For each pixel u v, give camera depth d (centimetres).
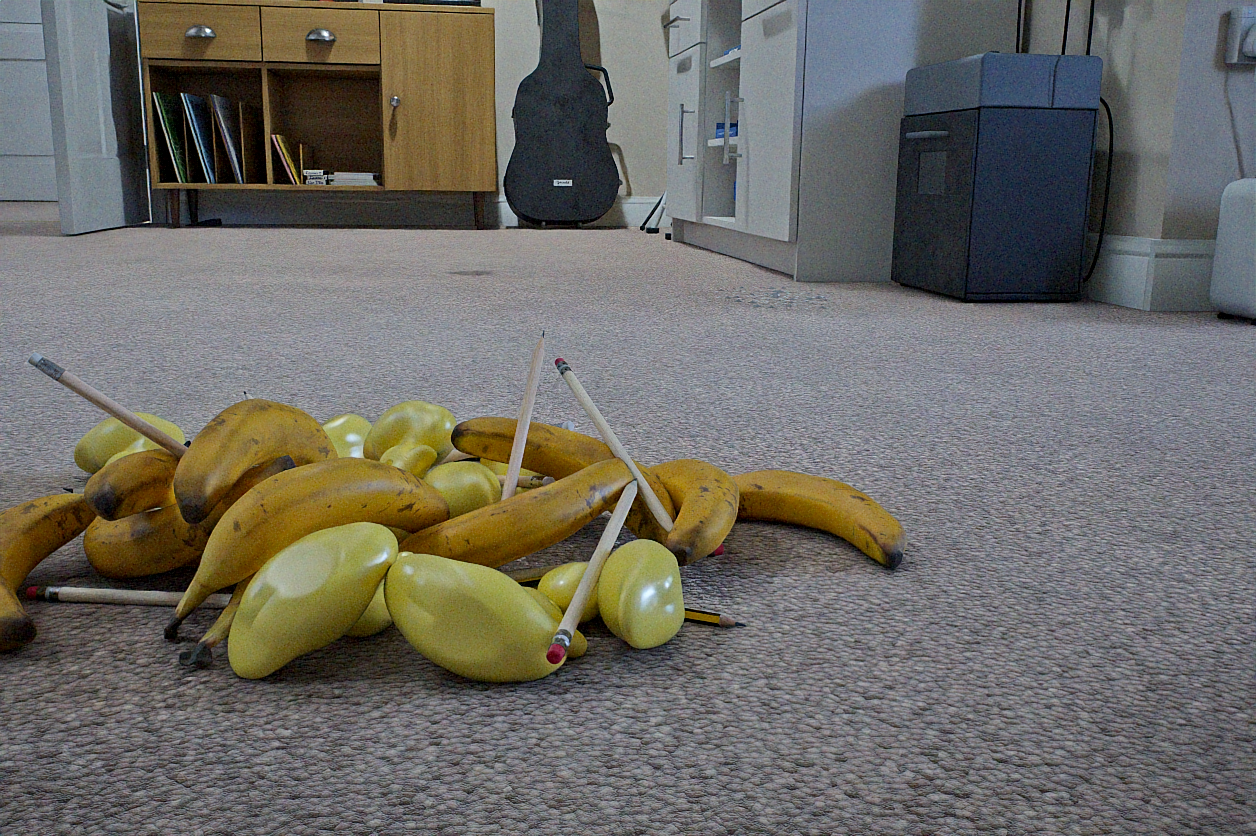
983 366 134.1
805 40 226.9
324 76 427.7
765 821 39.3
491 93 406.0
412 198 450.7
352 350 139.4
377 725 45.7
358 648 53.0
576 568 54.9
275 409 60.1
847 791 41.3
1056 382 124.3
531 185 427.8
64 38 344.3
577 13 426.9
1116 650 53.9
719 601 59.4
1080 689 49.8
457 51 401.2
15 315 167.1
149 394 111.0
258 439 57.9
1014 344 152.0
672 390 116.7
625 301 196.0
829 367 131.9
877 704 48.1
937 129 208.0
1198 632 56.2
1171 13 187.8
